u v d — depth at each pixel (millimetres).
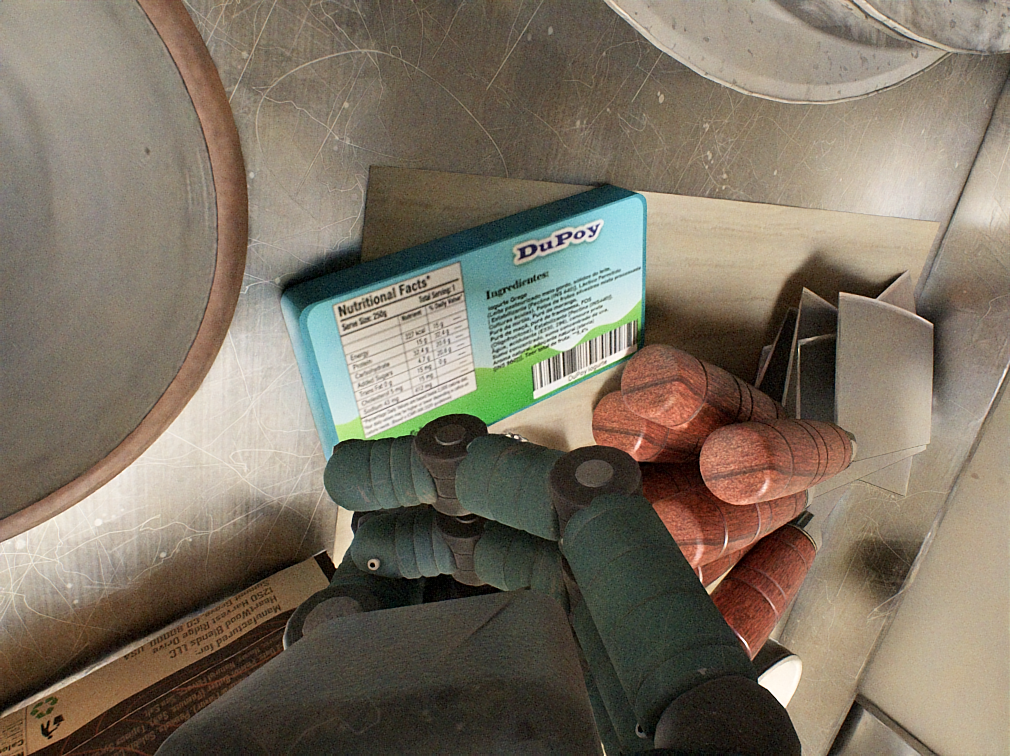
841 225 409
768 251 377
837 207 402
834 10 288
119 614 244
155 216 155
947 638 559
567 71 259
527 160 265
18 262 164
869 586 564
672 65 287
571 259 271
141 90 140
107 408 157
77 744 216
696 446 350
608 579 111
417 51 224
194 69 131
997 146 465
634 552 112
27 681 234
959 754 557
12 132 155
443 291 243
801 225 385
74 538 224
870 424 401
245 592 263
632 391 301
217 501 248
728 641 99
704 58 250
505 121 253
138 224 157
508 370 276
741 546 323
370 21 211
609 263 284
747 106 323
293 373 245
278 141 210
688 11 242
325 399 233
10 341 162
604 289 289
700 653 96
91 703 226
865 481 445
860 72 301
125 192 156
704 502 310
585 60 262
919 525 528
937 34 255
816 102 289
